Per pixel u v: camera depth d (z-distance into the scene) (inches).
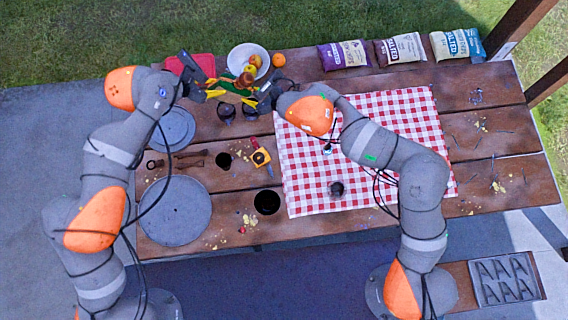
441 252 47.80
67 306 90.40
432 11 116.02
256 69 86.39
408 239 48.05
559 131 106.06
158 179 67.16
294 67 89.89
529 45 114.03
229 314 64.67
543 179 70.04
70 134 102.98
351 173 69.66
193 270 66.65
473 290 75.93
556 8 118.09
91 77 106.48
